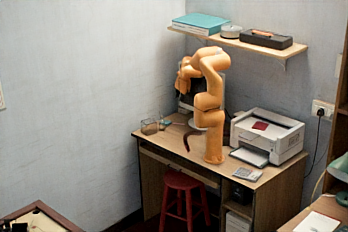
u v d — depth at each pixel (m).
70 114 3.049
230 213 3.134
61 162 3.132
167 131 3.414
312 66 2.885
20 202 3.023
